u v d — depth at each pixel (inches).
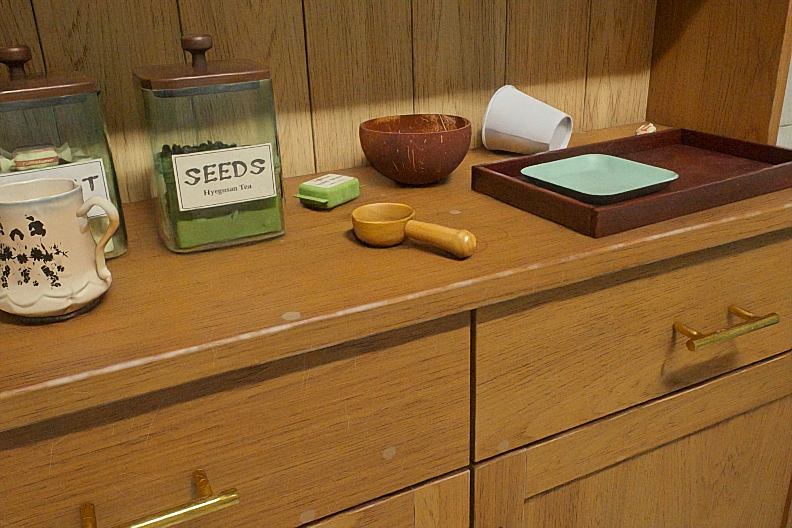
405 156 31.42
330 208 30.33
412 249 25.76
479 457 26.69
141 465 20.66
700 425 32.30
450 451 25.92
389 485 25.15
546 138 35.69
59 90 22.98
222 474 21.97
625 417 29.74
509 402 26.44
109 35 29.88
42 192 22.25
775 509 38.43
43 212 20.18
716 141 35.82
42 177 23.42
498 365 25.58
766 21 35.98
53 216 20.34
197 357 19.68
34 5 28.38
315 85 34.49
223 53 32.13
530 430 27.43
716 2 38.34
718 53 38.85
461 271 23.75
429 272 23.77
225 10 31.58
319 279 23.55
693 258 28.35
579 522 31.20
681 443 32.63
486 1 37.05
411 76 36.56
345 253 25.63
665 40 41.90
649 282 27.68
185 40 25.10
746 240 29.45
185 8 30.83
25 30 28.51
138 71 25.55
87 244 21.51
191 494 21.71
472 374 25.46
